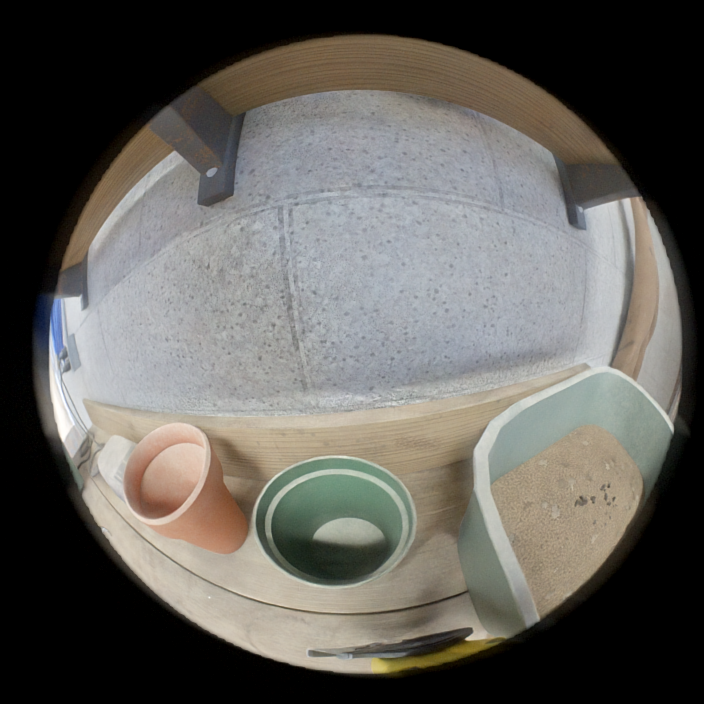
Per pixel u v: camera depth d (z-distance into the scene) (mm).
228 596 56
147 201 93
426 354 208
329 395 216
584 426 160
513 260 174
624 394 110
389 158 130
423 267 174
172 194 105
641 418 65
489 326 202
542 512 94
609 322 224
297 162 124
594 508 58
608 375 136
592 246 160
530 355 223
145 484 86
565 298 195
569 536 54
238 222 140
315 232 155
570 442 150
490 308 194
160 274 141
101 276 102
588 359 252
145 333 163
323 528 161
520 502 115
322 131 111
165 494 107
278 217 145
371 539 149
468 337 205
